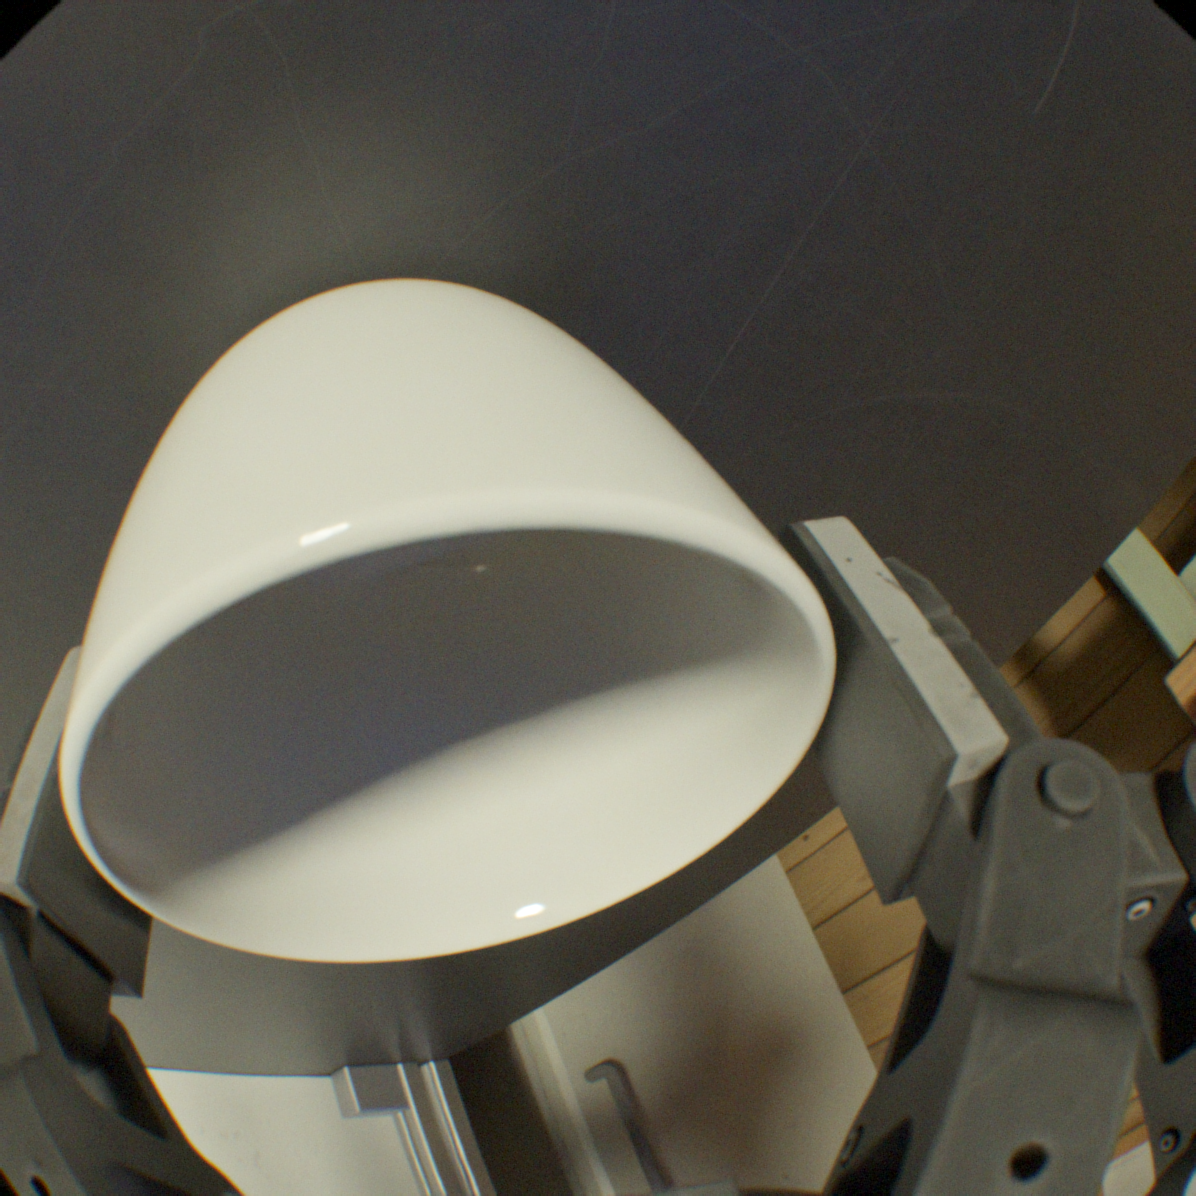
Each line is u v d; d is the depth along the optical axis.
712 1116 0.719
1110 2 0.060
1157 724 0.782
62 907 0.051
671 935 0.904
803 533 0.078
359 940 0.089
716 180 0.092
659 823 0.096
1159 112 0.086
